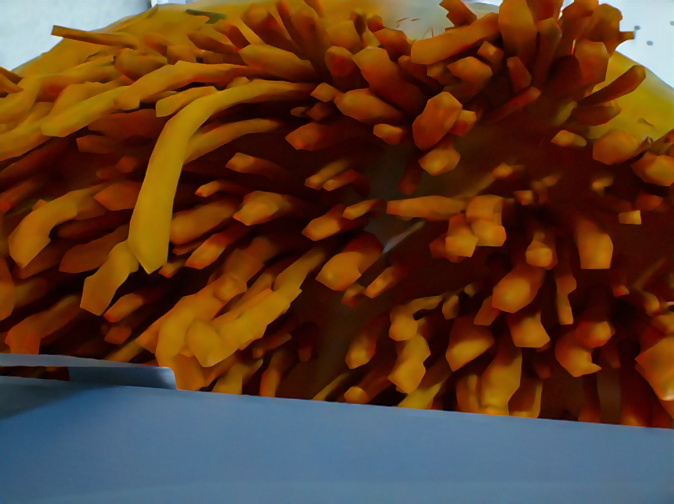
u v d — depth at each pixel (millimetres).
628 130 149
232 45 151
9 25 303
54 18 314
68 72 152
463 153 153
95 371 83
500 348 135
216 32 154
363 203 136
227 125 131
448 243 119
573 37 142
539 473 67
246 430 69
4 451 64
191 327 102
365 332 135
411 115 148
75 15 319
